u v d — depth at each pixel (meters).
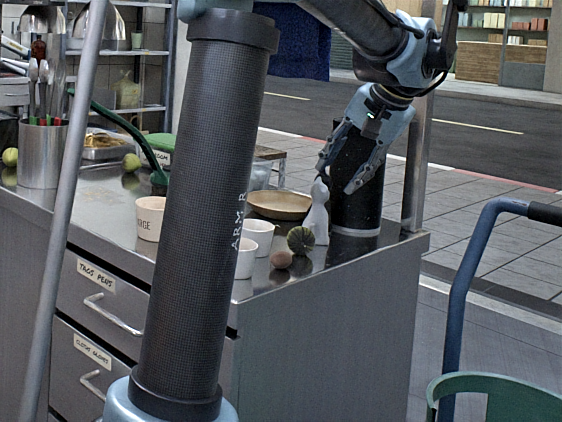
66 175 0.528
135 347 1.063
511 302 2.975
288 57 1.414
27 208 1.295
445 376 0.923
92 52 0.534
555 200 4.844
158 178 1.377
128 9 4.634
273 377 0.966
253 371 0.933
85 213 1.230
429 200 4.659
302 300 0.977
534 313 2.871
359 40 0.763
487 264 3.443
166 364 0.509
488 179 5.407
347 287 1.075
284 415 0.995
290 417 1.006
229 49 0.521
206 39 0.530
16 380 1.363
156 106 4.443
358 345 1.117
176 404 0.498
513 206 1.054
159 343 0.514
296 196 1.352
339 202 1.210
